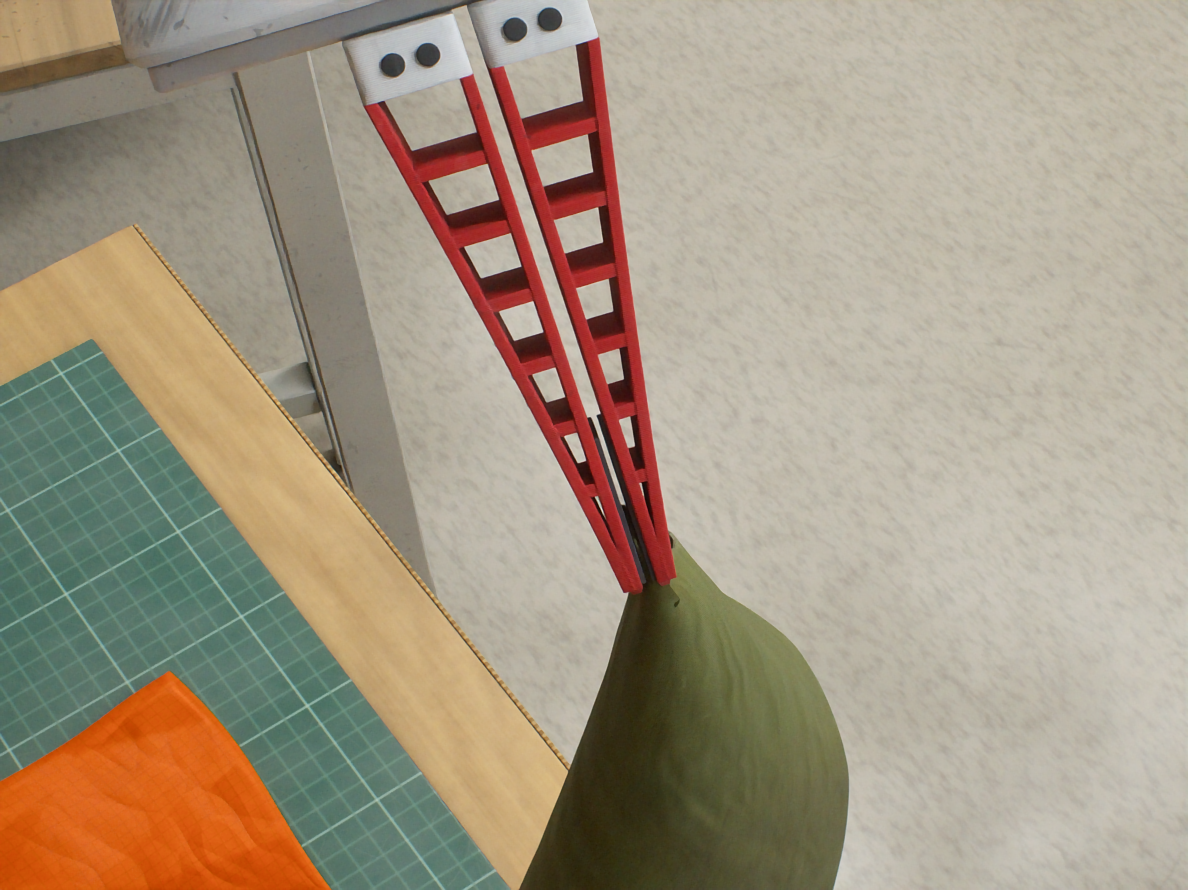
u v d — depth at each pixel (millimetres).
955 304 2044
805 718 557
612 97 2189
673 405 1987
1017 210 2104
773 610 1871
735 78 2200
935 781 1784
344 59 2221
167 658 886
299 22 414
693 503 1930
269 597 901
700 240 2089
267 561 913
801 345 2021
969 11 2246
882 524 1916
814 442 1963
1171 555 1896
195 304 989
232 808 850
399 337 2032
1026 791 1778
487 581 1890
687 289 2058
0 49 1039
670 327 2034
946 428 1970
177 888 831
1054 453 1954
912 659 1844
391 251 2087
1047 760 1793
